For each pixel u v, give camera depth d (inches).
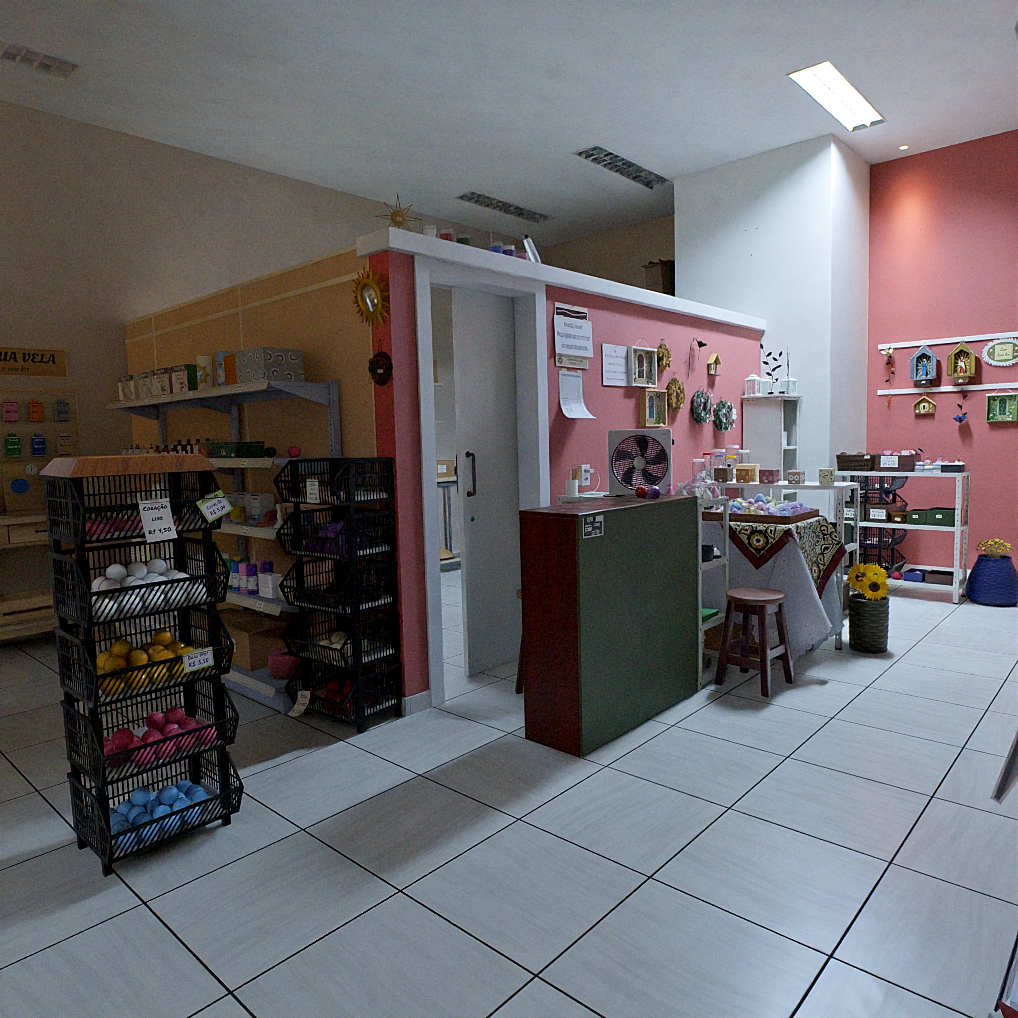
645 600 123.09
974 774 102.39
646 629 123.71
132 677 83.83
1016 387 219.82
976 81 184.20
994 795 16.34
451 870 83.19
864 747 112.35
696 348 203.91
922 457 239.23
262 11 147.03
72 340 194.65
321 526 135.88
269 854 87.29
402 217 128.73
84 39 154.78
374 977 66.66
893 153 232.15
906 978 64.57
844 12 152.50
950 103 196.67
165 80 173.65
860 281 239.47
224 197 224.04
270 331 152.12
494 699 137.77
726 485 177.31
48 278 189.80
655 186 260.89
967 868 80.52
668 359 189.41
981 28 159.40
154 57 163.11
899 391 241.59
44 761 114.81
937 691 135.22
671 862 83.58
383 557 131.42
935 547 238.84
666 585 128.07
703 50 166.89
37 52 158.79
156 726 91.59
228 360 143.01
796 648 146.23
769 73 178.34
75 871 84.49
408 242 124.12
